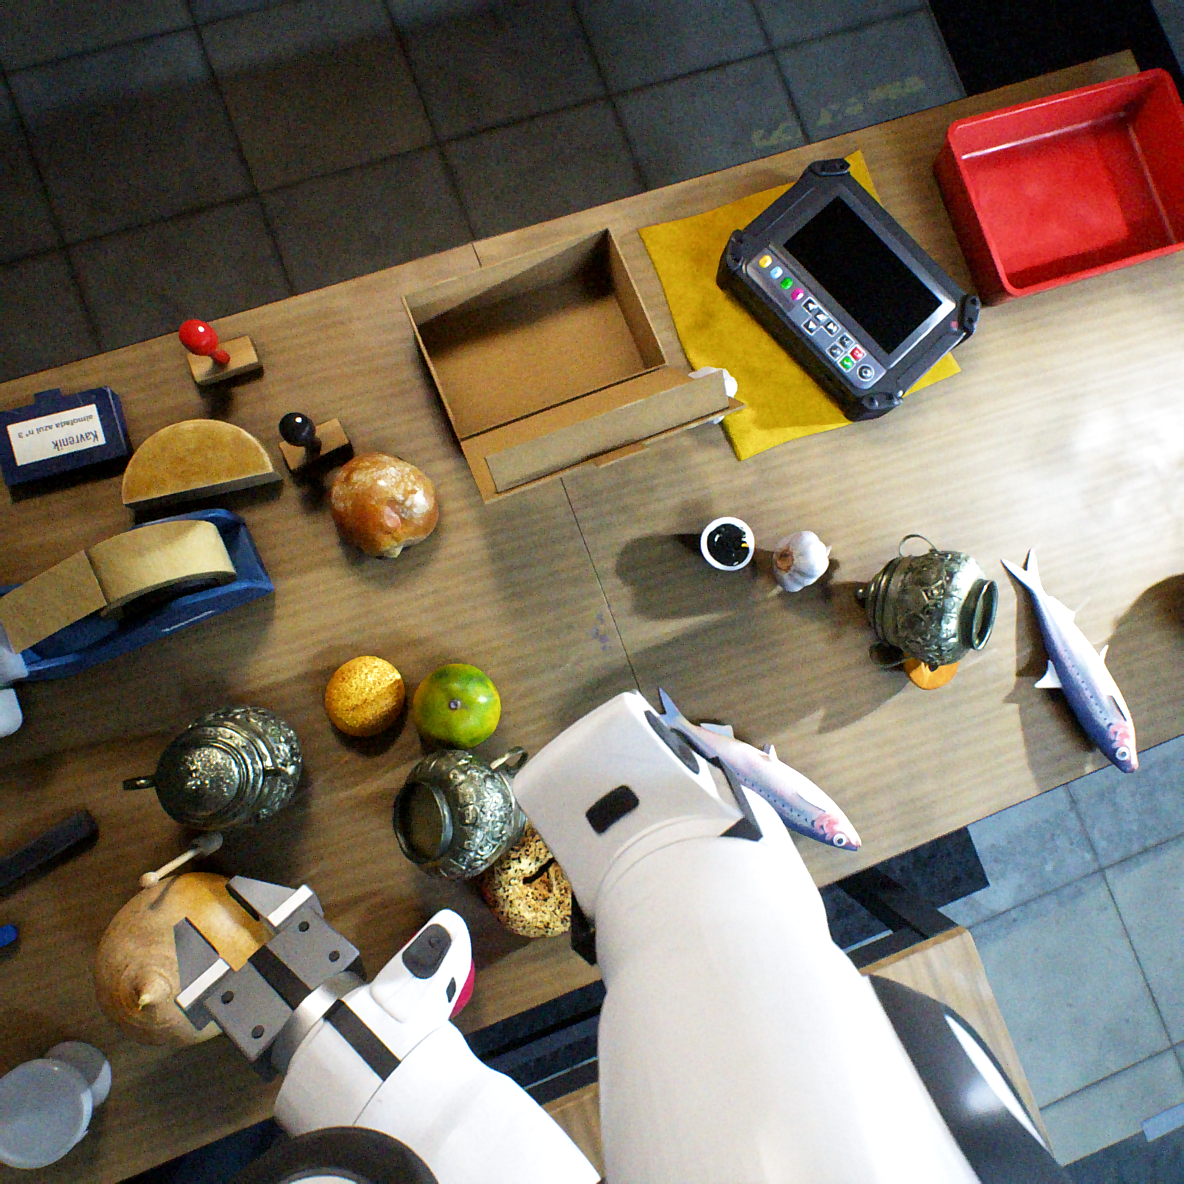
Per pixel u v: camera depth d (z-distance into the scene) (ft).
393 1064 1.126
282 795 1.925
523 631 2.190
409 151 5.341
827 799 2.120
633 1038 0.597
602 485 2.247
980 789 2.270
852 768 2.241
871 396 2.199
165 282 5.109
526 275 2.178
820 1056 0.524
